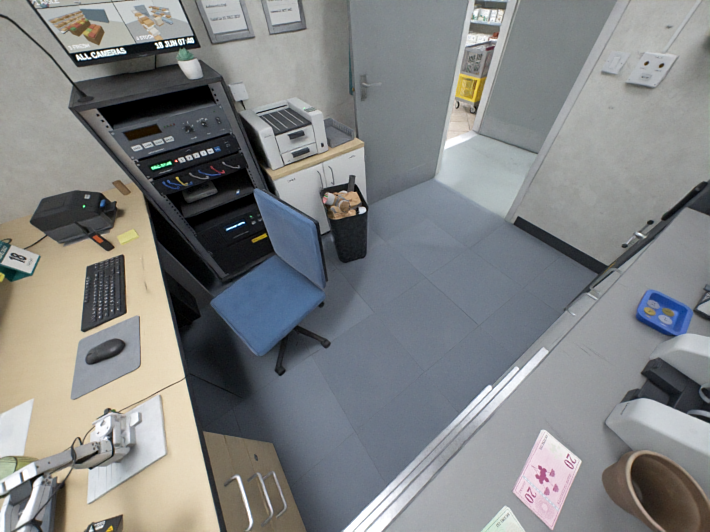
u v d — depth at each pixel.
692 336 0.548
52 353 0.847
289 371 1.493
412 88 1.890
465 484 0.477
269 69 1.586
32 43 1.055
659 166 1.342
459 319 1.663
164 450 0.652
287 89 1.713
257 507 0.788
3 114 1.121
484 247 2.062
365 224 1.734
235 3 1.321
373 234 2.214
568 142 1.615
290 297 1.272
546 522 0.435
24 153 1.223
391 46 1.615
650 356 0.598
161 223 1.748
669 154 1.293
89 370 0.801
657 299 0.694
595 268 1.842
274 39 1.509
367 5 1.406
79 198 1.193
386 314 1.708
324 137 1.639
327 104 1.936
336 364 1.508
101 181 1.450
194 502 0.594
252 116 1.527
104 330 0.890
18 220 1.330
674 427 0.429
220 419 1.348
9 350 0.860
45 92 1.149
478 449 0.510
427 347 1.552
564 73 2.428
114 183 1.404
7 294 1.016
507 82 2.810
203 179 1.380
